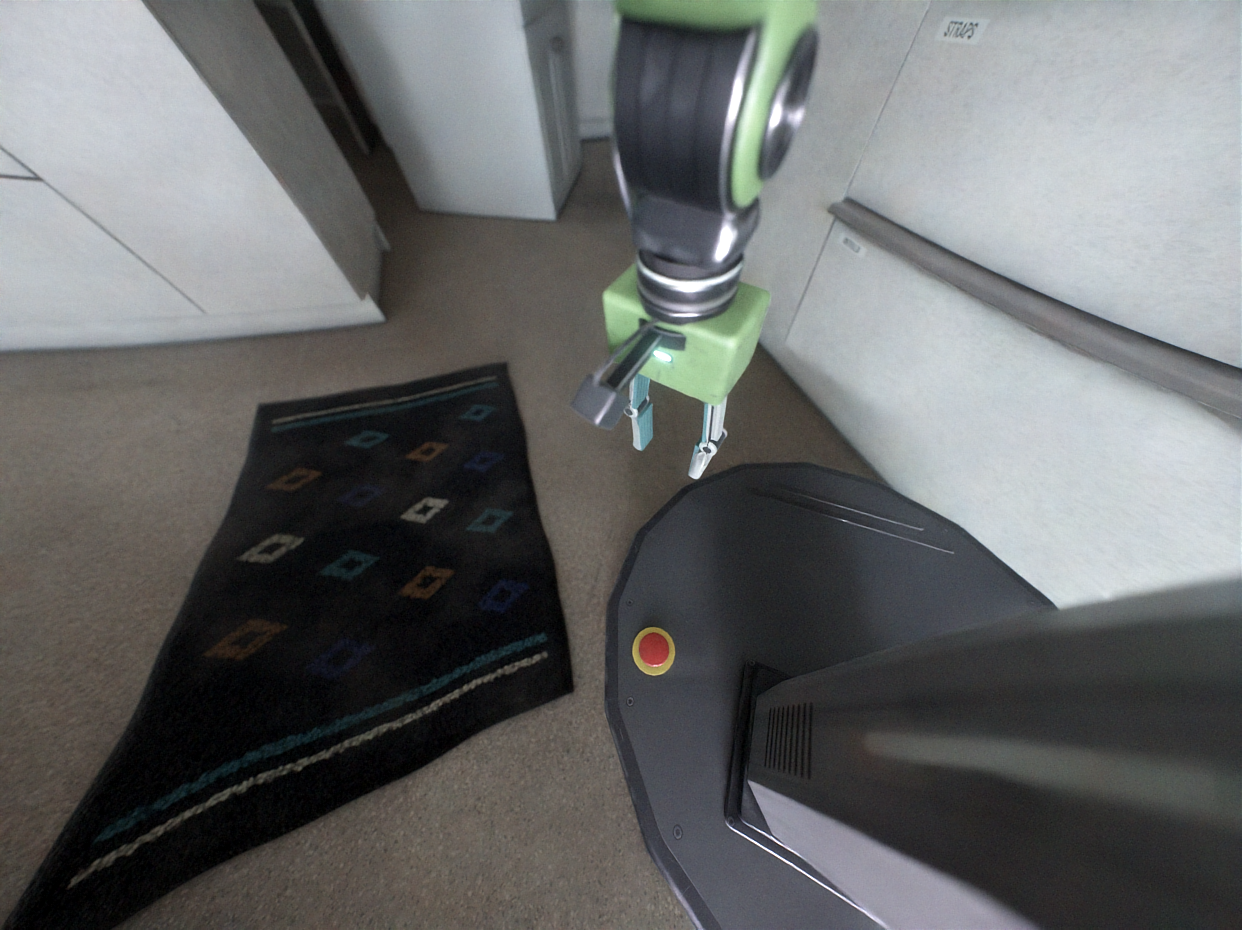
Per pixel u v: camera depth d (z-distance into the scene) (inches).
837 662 15.77
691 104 5.46
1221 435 16.86
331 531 30.25
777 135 5.85
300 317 44.96
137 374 40.94
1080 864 3.96
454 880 19.48
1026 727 4.55
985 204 21.18
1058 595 22.71
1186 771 3.47
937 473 26.85
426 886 19.42
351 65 75.63
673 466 34.51
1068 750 4.15
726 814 12.89
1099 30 17.62
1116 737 3.86
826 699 8.99
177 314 39.93
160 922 19.58
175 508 31.77
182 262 37.14
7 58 29.17
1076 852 3.99
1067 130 18.48
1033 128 19.33
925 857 5.46
